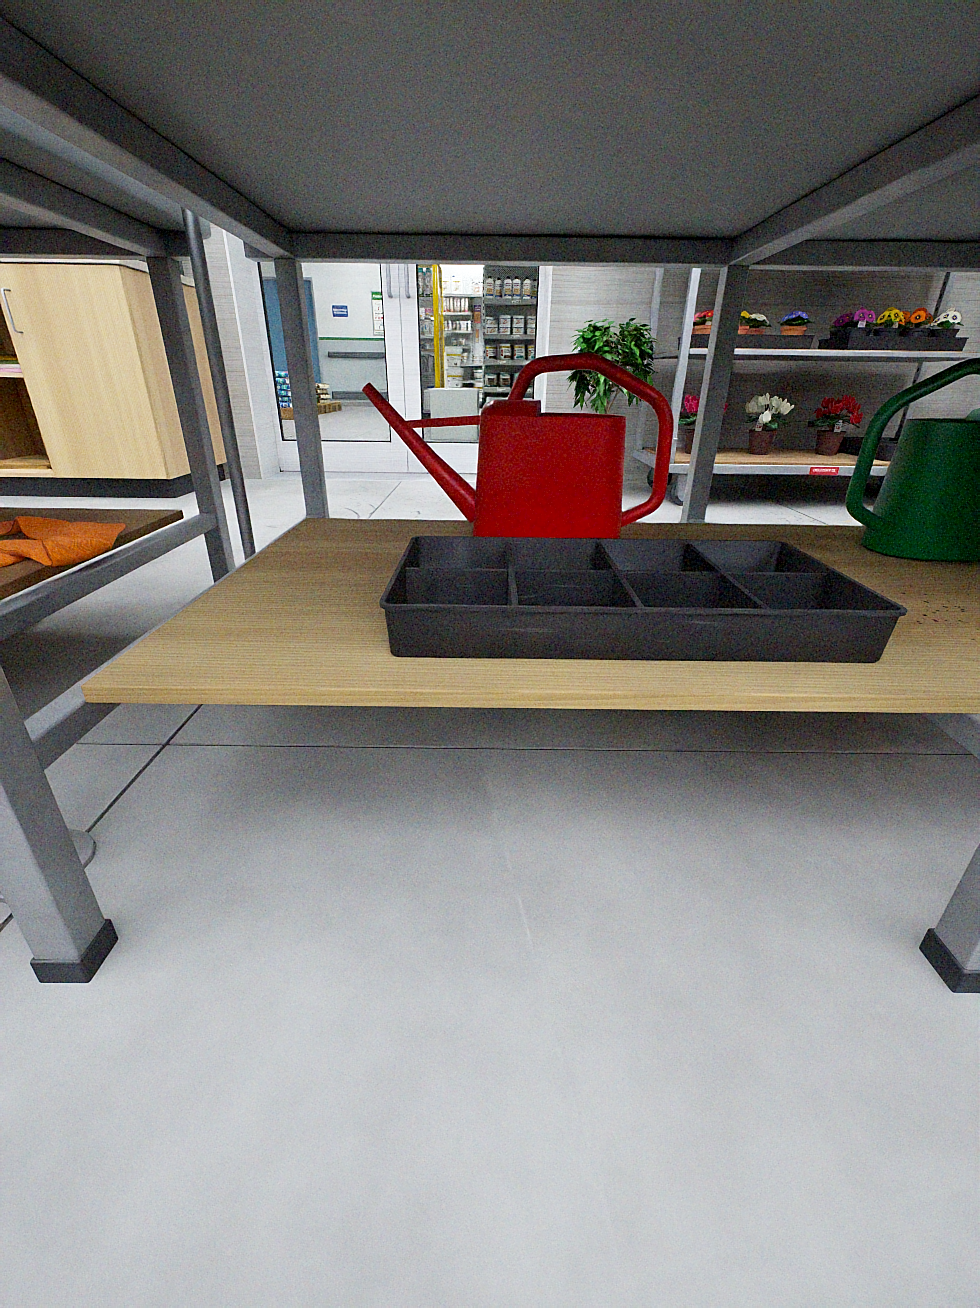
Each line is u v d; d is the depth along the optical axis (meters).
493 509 0.872
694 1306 0.329
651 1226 0.360
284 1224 0.359
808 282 2.604
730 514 2.331
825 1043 0.462
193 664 0.525
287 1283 0.336
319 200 0.813
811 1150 0.397
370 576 0.765
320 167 0.685
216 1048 0.453
